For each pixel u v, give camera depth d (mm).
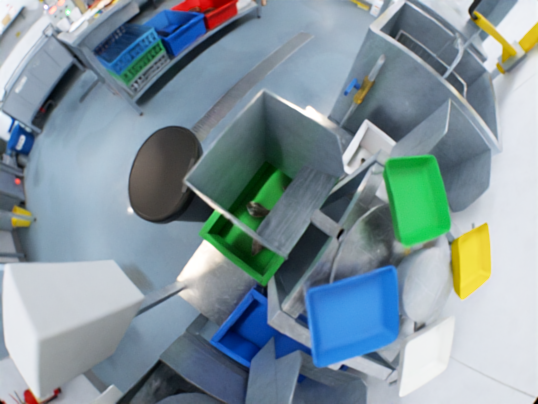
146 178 670
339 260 304
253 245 630
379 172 280
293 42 1513
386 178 254
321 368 293
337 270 301
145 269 1122
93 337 139
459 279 215
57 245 1125
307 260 1145
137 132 1317
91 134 1332
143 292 1089
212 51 1481
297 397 343
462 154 355
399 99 509
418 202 265
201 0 1342
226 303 625
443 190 242
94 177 1248
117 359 955
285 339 588
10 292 56
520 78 241
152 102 1372
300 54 1467
